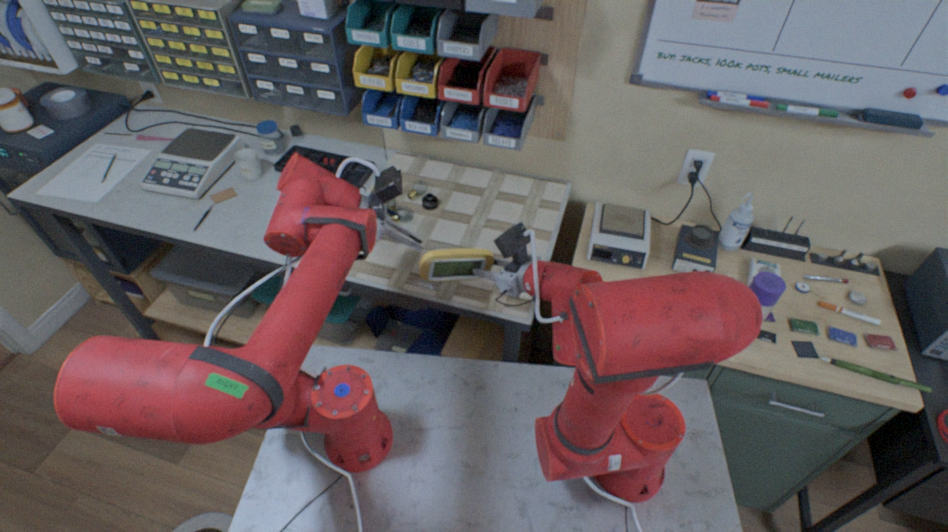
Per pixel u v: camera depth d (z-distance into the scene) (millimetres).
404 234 1127
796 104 1248
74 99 1806
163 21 1468
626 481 1021
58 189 1610
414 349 1927
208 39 1475
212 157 1602
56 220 1688
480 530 1020
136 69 1630
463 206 1535
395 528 1024
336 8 1384
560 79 1386
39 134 1748
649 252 1486
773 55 1192
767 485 1620
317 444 1142
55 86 1974
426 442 1143
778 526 1773
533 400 1210
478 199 1556
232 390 591
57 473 1918
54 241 2135
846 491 1850
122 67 1680
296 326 690
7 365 2239
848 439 1343
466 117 1462
